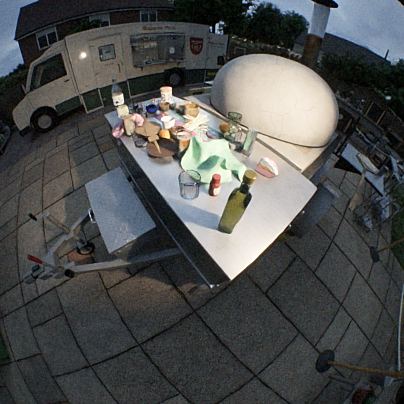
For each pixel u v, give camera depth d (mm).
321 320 1041
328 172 2384
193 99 1335
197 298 1248
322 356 779
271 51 11813
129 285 1271
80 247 1229
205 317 1148
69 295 1115
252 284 1327
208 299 1246
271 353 913
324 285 1270
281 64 743
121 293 1218
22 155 2459
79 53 2110
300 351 880
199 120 971
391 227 1690
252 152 857
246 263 500
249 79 825
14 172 2108
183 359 908
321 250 1514
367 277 1235
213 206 630
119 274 1322
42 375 471
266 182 723
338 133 1282
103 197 981
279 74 734
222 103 1066
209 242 542
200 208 622
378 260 1334
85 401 451
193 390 718
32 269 766
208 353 949
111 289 1227
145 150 825
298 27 12274
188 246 801
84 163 2207
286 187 713
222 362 894
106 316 1069
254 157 831
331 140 1127
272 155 857
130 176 1412
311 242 1580
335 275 1318
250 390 694
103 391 589
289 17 11266
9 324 674
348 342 805
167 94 1181
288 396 581
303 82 707
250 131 699
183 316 1147
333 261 1423
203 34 3362
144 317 1114
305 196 687
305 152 923
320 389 536
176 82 4473
